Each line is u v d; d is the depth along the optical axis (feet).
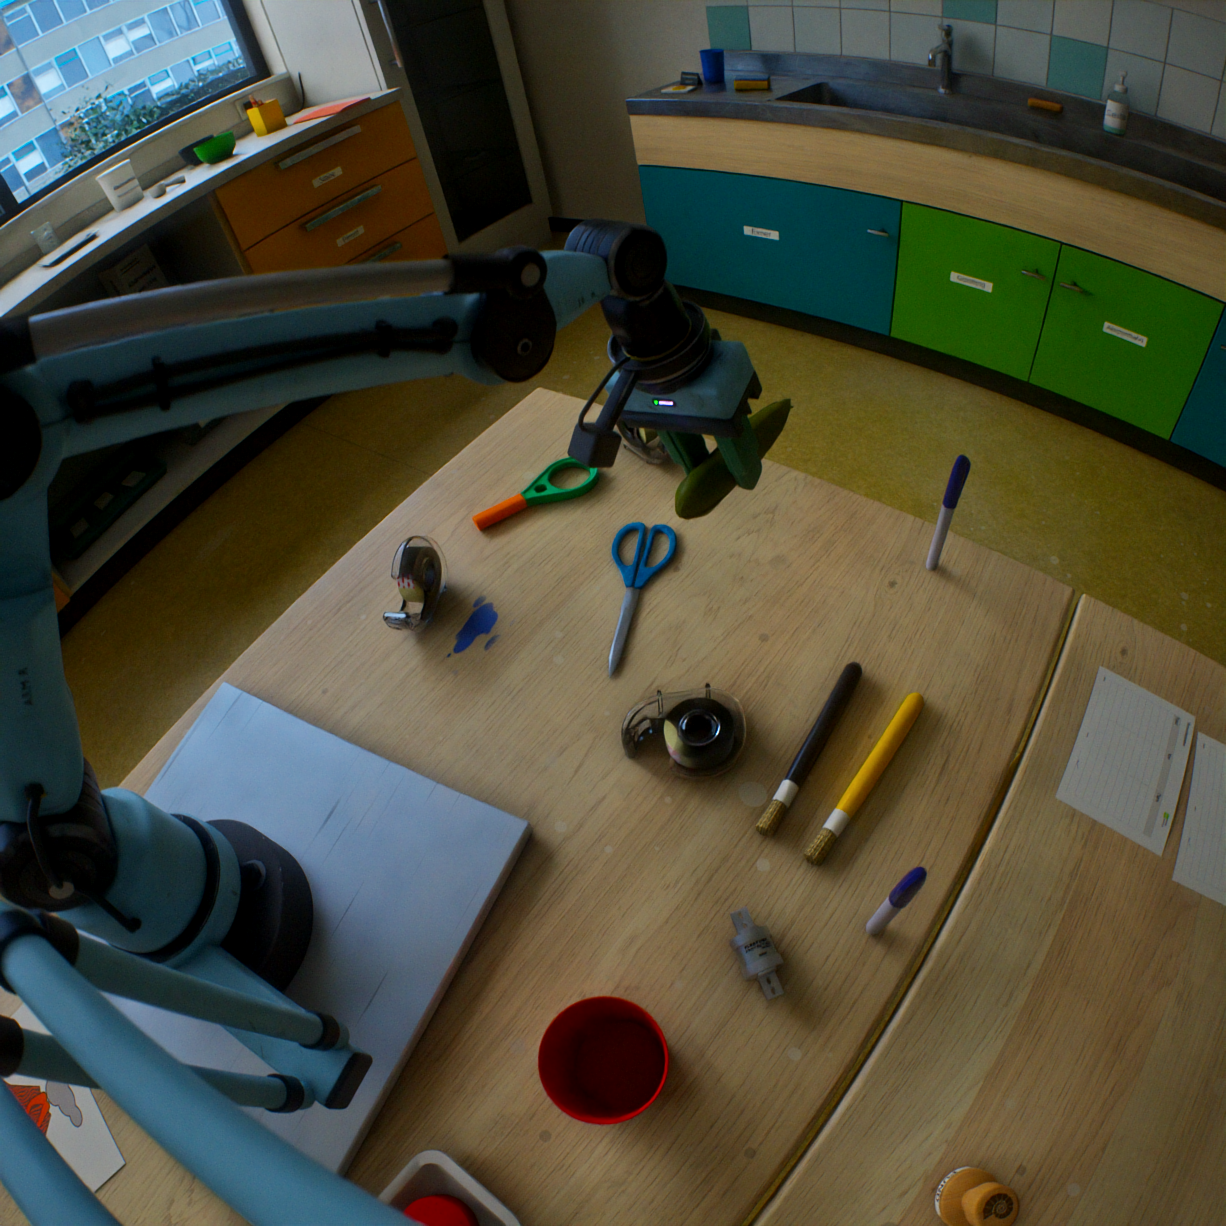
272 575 5.591
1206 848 1.335
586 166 7.661
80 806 1.098
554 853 1.724
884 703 1.781
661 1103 1.340
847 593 2.005
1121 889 1.356
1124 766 1.516
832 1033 1.353
